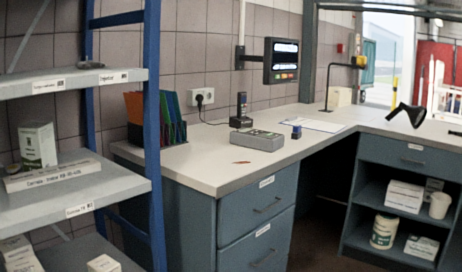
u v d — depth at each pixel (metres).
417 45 6.348
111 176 0.971
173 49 1.504
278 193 1.270
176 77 1.554
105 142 1.322
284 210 1.354
